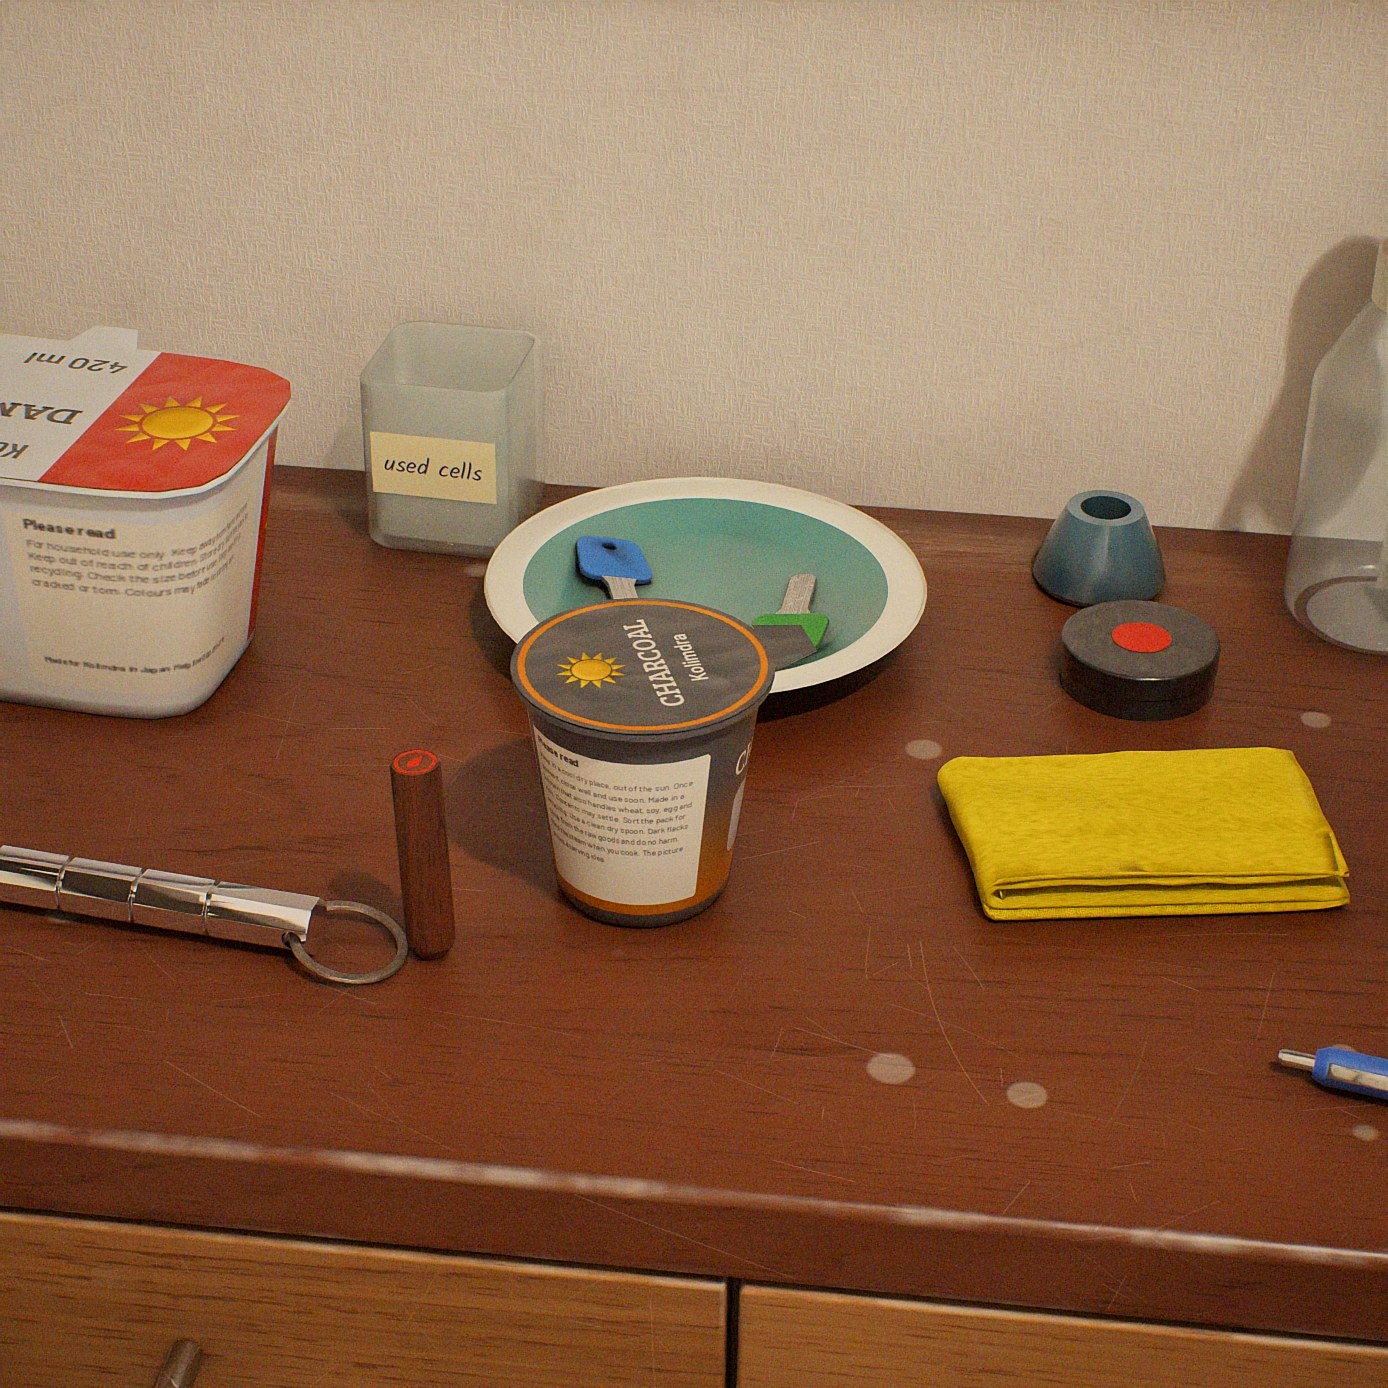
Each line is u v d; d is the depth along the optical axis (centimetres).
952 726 84.6
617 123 90.9
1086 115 88.8
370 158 92.7
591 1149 68.0
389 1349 70.7
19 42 92.1
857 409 95.2
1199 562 93.5
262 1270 69.8
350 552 93.4
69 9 91.3
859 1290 68.1
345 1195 68.2
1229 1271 65.8
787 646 74.6
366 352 96.4
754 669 73.7
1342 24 86.3
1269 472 94.5
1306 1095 70.0
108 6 91.1
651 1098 69.6
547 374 96.0
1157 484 95.2
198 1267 70.1
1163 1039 71.9
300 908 73.7
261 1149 68.0
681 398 95.8
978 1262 66.7
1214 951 75.1
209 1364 71.8
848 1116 69.1
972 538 94.8
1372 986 73.9
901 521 95.7
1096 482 95.5
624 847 73.7
